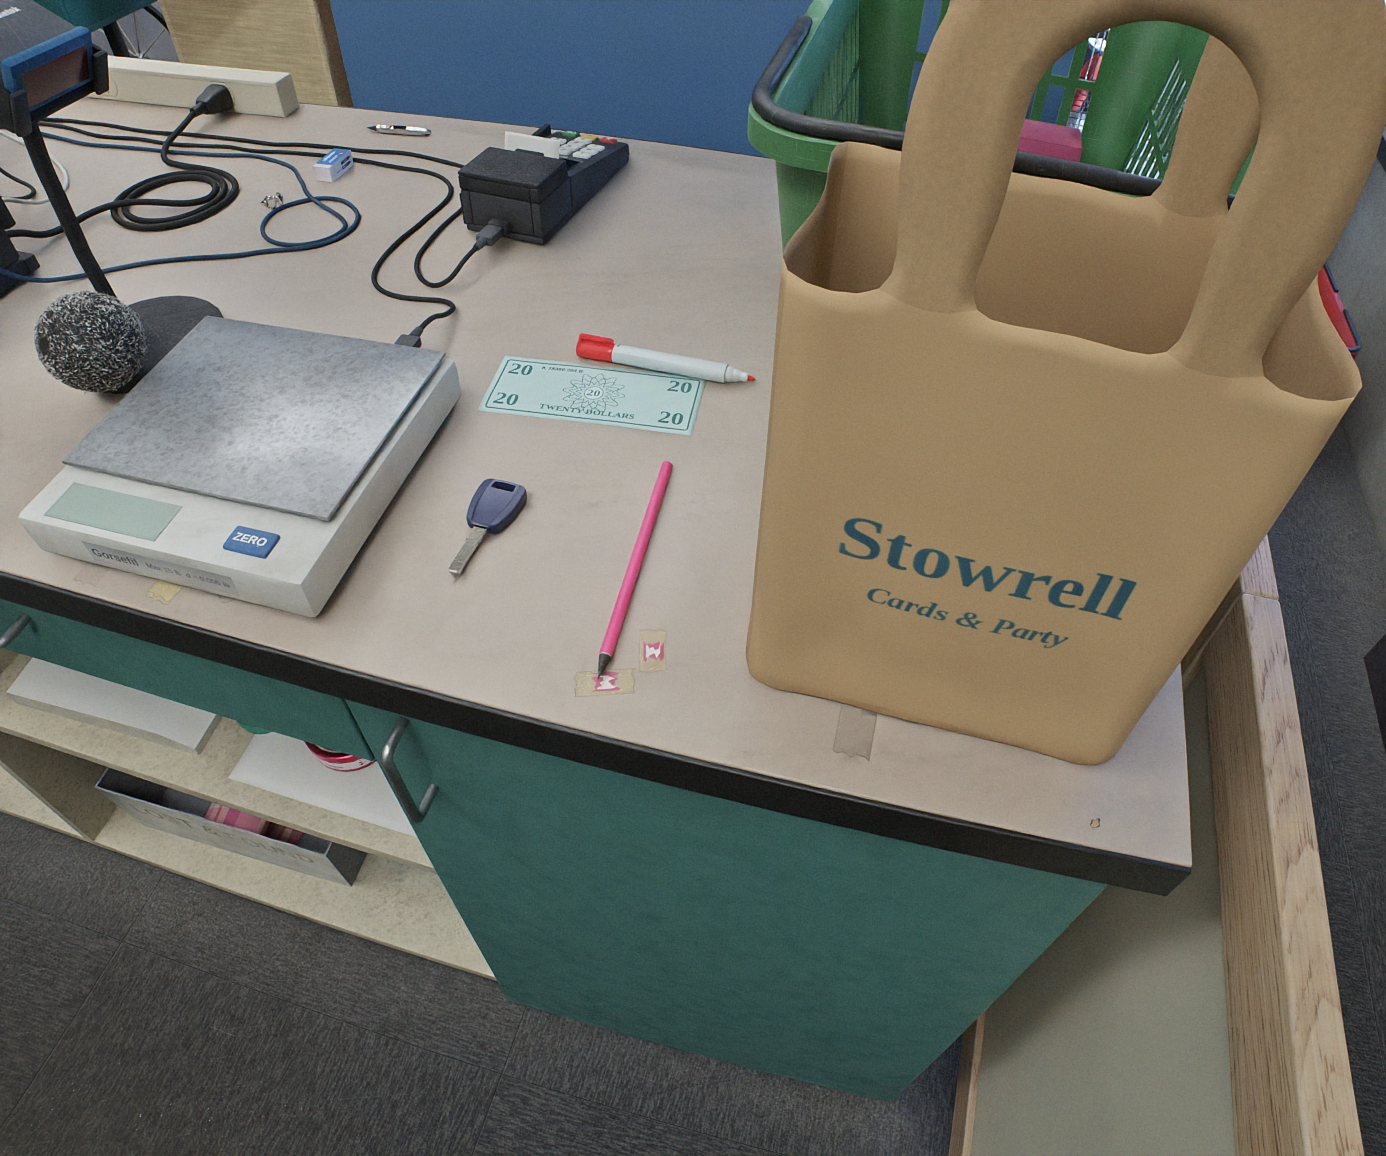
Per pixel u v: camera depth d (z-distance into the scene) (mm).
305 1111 1138
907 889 613
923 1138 1152
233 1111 1131
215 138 953
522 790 644
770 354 721
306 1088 1156
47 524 528
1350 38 222
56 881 1316
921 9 760
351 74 1169
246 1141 1109
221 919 1298
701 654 534
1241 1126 443
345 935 1297
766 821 585
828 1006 850
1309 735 1582
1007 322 447
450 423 655
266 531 529
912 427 360
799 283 326
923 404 351
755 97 482
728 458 642
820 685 501
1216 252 273
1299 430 307
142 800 1165
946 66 258
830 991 814
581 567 573
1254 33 227
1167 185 376
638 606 555
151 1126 1112
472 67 1122
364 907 1221
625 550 583
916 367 340
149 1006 1209
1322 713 1614
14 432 636
